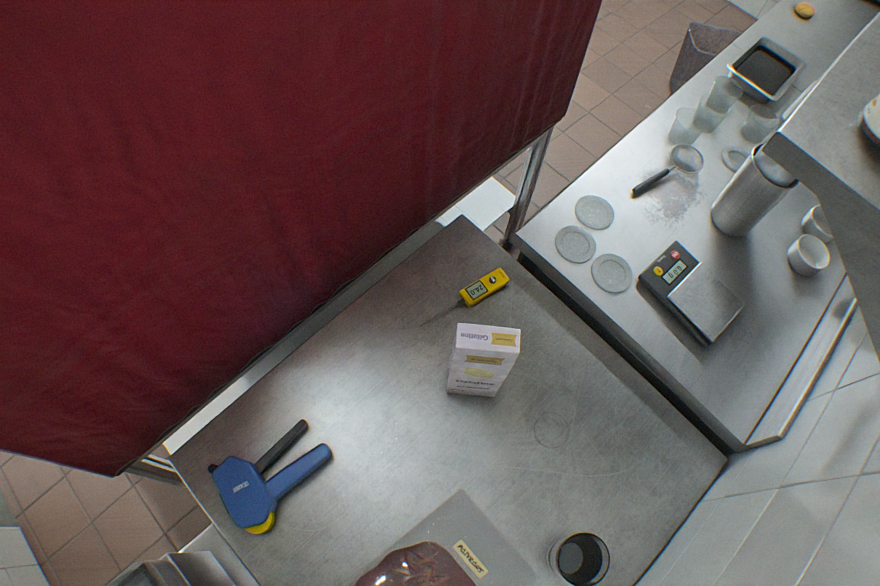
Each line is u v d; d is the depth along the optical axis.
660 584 0.725
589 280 0.972
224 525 0.822
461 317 0.991
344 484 0.859
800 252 0.964
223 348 0.976
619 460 0.881
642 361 0.947
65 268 0.566
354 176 0.899
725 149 1.129
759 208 0.920
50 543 1.525
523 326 0.985
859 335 0.763
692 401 0.893
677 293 0.929
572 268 0.982
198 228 0.697
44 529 1.544
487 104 1.051
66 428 0.755
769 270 0.993
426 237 1.782
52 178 0.471
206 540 0.890
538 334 0.979
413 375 0.942
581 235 1.014
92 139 0.479
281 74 0.615
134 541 1.548
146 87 0.486
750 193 0.907
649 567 0.813
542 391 0.933
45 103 0.414
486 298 1.008
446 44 0.807
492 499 0.853
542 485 0.863
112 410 0.835
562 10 0.986
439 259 1.042
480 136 1.133
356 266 1.151
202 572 0.760
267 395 0.920
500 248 1.055
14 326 0.552
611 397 0.929
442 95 0.912
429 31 0.748
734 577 0.567
